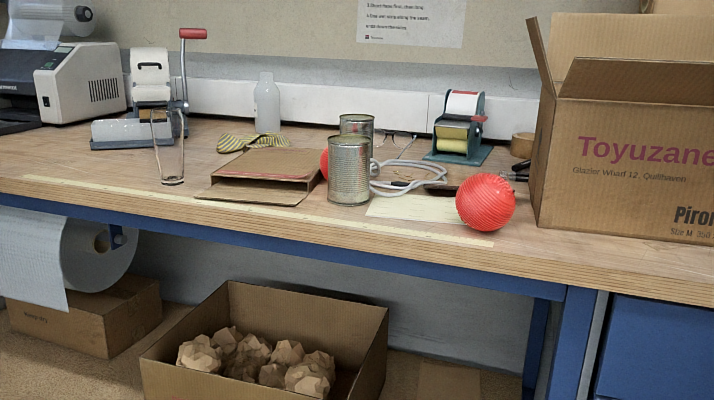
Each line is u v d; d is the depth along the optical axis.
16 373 1.472
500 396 1.431
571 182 0.771
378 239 0.775
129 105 1.681
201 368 1.188
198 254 1.873
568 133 0.750
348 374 1.497
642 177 0.744
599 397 0.758
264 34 1.530
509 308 1.548
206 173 1.048
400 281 1.639
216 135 1.395
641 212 0.759
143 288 1.634
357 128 1.060
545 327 1.429
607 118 0.731
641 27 0.906
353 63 1.470
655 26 0.900
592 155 0.751
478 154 1.237
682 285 0.655
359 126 1.059
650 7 0.998
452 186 0.914
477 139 1.271
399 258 0.821
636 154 0.736
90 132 1.392
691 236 0.753
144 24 1.650
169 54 1.654
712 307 0.652
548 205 0.791
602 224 0.779
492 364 1.625
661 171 0.735
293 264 1.752
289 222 0.816
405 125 1.405
